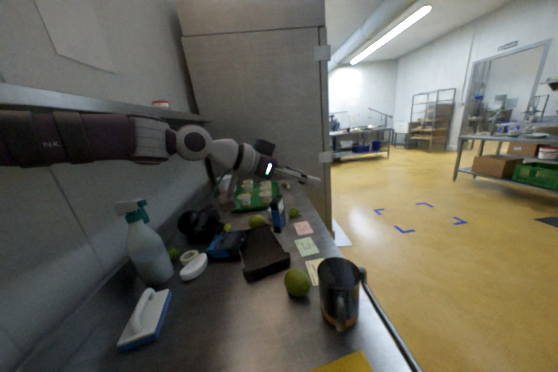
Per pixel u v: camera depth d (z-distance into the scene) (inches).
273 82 52.62
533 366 36.47
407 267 62.69
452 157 187.92
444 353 39.86
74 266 18.40
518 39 146.22
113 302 18.88
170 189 37.39
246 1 46.36
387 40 199.28
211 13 46.37
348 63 268.16
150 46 37.18
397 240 76.33
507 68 298.05
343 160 228.26
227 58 49.67
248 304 17.40
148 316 16.30
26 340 14.41
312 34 50.02
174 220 32.07
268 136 57.10
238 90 52.32
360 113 292.27
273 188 48.14
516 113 294.65
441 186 122.95
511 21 148.87
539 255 61.57
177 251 25.22
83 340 15.73
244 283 19.80
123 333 15.09
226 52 49.23
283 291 18.34
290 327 15.03
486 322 44.59
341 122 293.50
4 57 15.35
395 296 53.33
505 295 50.24
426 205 101.14
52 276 16.55
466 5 146.15
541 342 39.88
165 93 40.55
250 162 9.98
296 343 13.90
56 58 19.34
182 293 19.43
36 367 12.68
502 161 101.25
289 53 50.83
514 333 41.91
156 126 7.68
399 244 73.91
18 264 14.53
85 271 19.35
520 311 46.09
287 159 59.97
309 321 15.32
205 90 51.46
